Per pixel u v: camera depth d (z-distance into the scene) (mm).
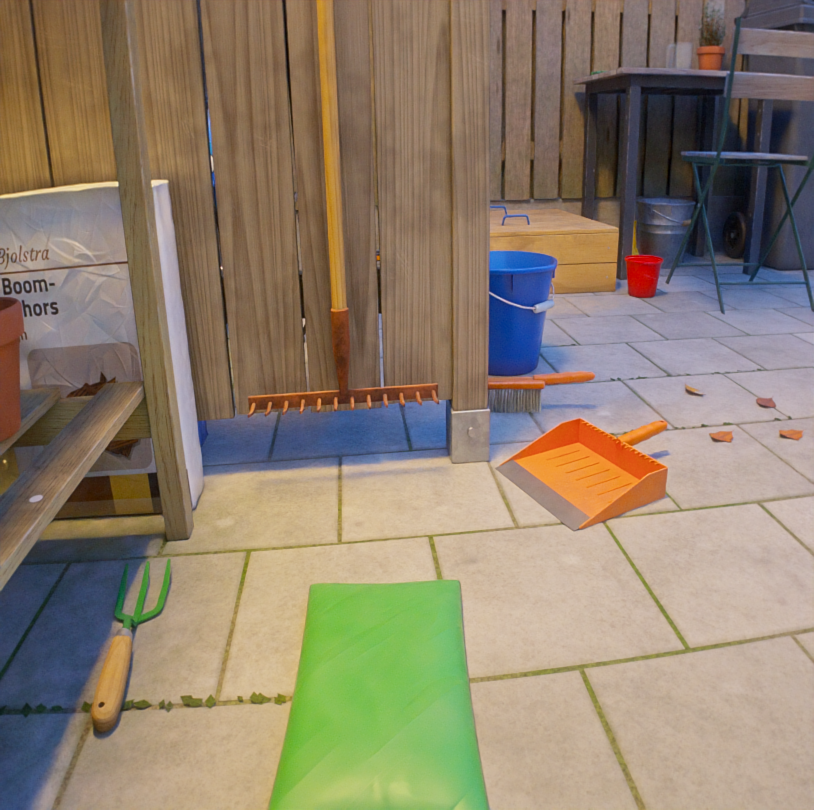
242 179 1081
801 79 2041
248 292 1137
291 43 1026
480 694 724
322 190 1098
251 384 1186
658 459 1226
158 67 1018
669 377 1635
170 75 1023
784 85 2053
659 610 835
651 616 825
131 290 918
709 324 2080
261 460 1299
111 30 816
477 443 1240
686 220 2870
